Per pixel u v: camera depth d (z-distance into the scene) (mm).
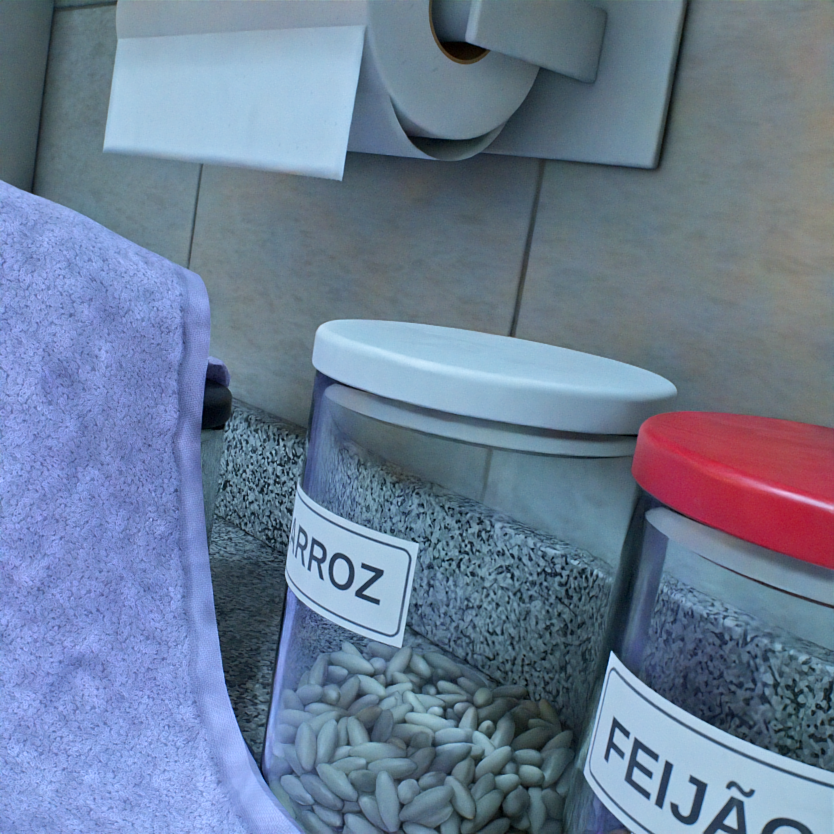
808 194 392
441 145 476
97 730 338
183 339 394
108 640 352
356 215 588
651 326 445
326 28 418
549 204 486
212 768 343
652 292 445
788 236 399
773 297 404
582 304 472
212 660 376
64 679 338
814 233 391
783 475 196
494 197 511
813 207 391
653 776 207
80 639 345
